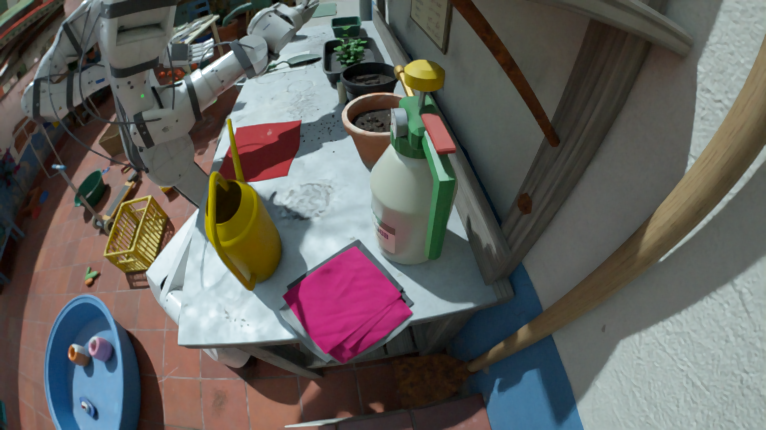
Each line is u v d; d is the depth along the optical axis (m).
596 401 0.263
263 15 0.502
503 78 0.398
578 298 0.251
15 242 1.071
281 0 4.689
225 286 0.438
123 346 0.860
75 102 0.356
